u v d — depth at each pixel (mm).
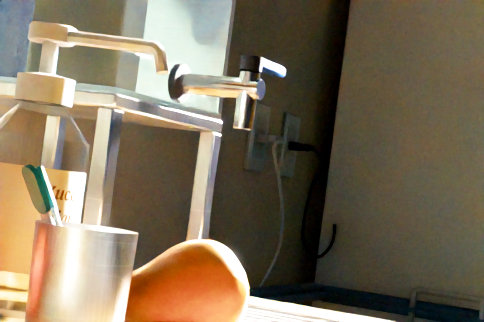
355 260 2107
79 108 890
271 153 1961
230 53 1746
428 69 2080
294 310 966
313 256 2068
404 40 2104
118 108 829
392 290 2072
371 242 2097
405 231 2072
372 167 2109
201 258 678
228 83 879
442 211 2046
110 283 585
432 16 2086
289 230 2093
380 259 2087
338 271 2119
